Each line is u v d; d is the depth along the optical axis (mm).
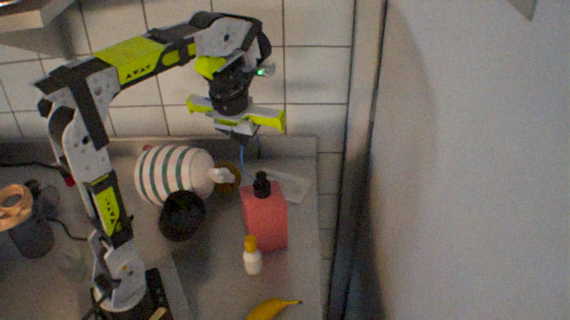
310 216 960
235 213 970
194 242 908
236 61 665
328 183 1196
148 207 987
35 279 823
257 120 732
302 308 784
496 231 376
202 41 587
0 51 932
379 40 917
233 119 721
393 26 806
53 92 454
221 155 1119
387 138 888
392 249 829
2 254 870
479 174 419
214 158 1118
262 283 828
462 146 467
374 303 1006
